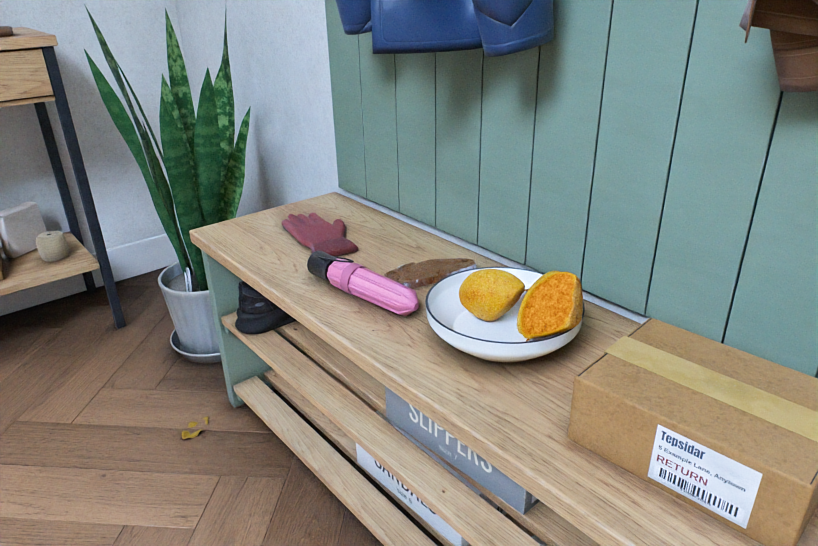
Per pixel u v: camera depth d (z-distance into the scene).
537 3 0.828
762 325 0.826
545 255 1.084
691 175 0.839
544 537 0.872
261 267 1.169
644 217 0.913
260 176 1.901
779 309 0.803
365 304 1.036
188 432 1.453
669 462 0.644
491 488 0.933
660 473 0.656
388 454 1.013
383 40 0.924
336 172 1.559
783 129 0.735
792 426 0.616
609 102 0.900
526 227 1.100
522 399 0.806
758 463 0.575
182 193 1.479
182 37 2.036
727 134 0.786
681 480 0.640
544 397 0.808
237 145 1.590
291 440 1.327
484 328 0.944
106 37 1.899
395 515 1.142
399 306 0.975
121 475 1.335
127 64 1.962
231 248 1.250
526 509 0.897
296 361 1.254
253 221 1.379
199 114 1.434
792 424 0.618
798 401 0.651
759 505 0.587
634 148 0.891
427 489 0.944
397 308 0.977
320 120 1.543
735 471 0.593
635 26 0.836
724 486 0.607
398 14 0.909
